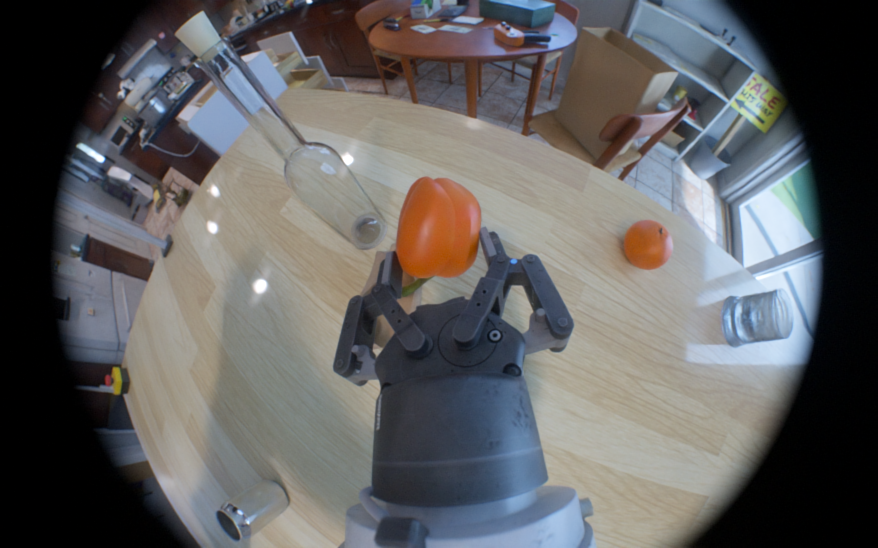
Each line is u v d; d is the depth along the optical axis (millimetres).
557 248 313
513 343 104
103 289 665
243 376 306
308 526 206
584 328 272
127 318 710
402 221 167
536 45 643
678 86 870
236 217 429
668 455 180
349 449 255
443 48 683
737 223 905
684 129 1095
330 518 213
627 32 763
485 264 320
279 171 451
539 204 339
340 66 1792
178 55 1731
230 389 300
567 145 824
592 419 229
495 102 1565
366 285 282
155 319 382
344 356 124
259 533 193
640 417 214
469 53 649
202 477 234
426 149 403
